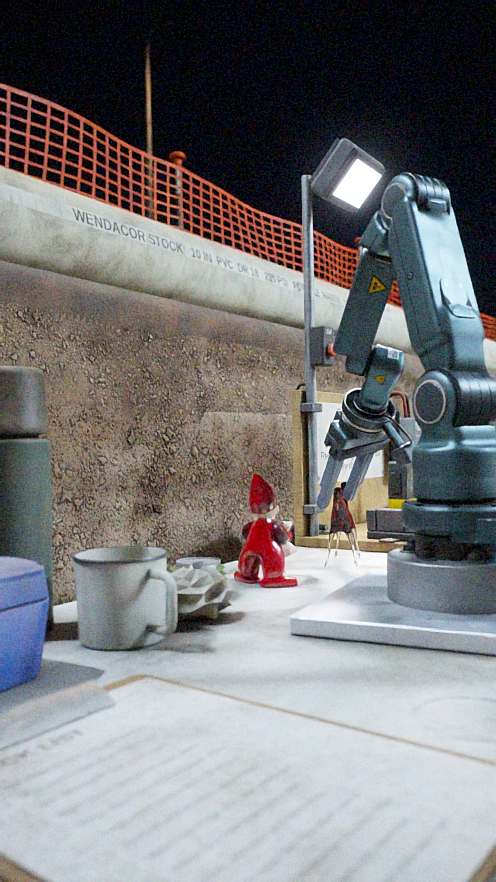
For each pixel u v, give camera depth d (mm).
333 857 316
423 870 305
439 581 694
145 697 521
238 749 429
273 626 732
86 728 466
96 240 2179
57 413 1635
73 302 1700
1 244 1946
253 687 551
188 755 423
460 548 715
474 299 770
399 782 384
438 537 726
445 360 732
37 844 331
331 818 349
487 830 335
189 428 2065
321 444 1341
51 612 723
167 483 1949
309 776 393
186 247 2532
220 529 2120
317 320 3347
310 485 1286
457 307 746
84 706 491
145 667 606
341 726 464
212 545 2055
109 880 303
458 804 359
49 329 1640
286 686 552
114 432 1778
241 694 536
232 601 852
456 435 719
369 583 845
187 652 647
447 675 570
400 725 472
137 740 446
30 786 388
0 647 544
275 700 522
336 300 3441
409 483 1230
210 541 2058
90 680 576
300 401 1283
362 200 1336
